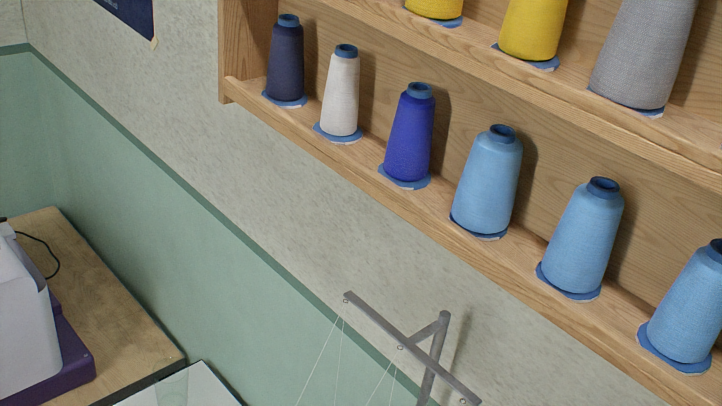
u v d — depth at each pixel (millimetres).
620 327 574
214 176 1185
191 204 1294
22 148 1846
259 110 832
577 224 564
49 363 1342
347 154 740
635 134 476
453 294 813
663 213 569
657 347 543
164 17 1135
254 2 846
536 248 656
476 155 623
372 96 795
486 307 778
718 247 510
